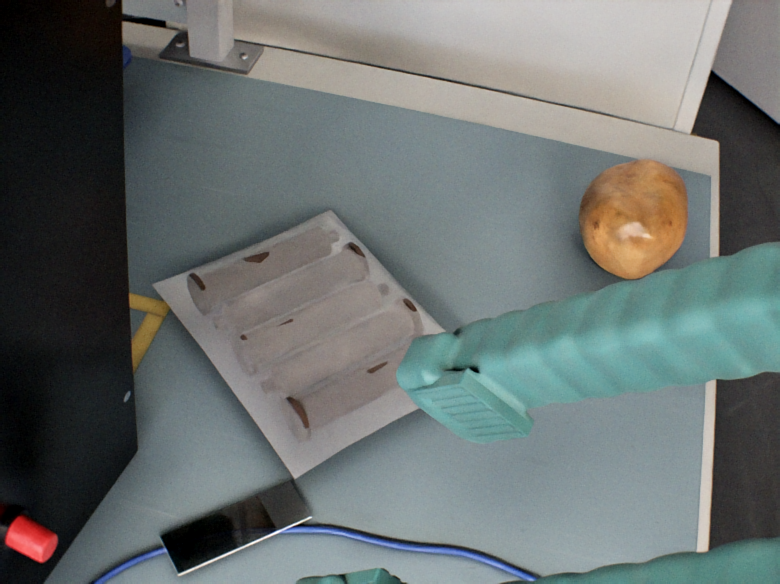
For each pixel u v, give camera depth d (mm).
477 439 406
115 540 497
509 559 510
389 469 544
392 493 533
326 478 537
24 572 445
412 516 524
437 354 390
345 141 747
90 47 323
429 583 497
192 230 666
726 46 2256
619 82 874
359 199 701
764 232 1932
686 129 890
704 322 284
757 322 269
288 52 834
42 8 286
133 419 511
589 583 247
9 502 402
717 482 1498
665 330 297
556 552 515
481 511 530
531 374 358
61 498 456
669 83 862
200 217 675
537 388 367
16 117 298
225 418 559
